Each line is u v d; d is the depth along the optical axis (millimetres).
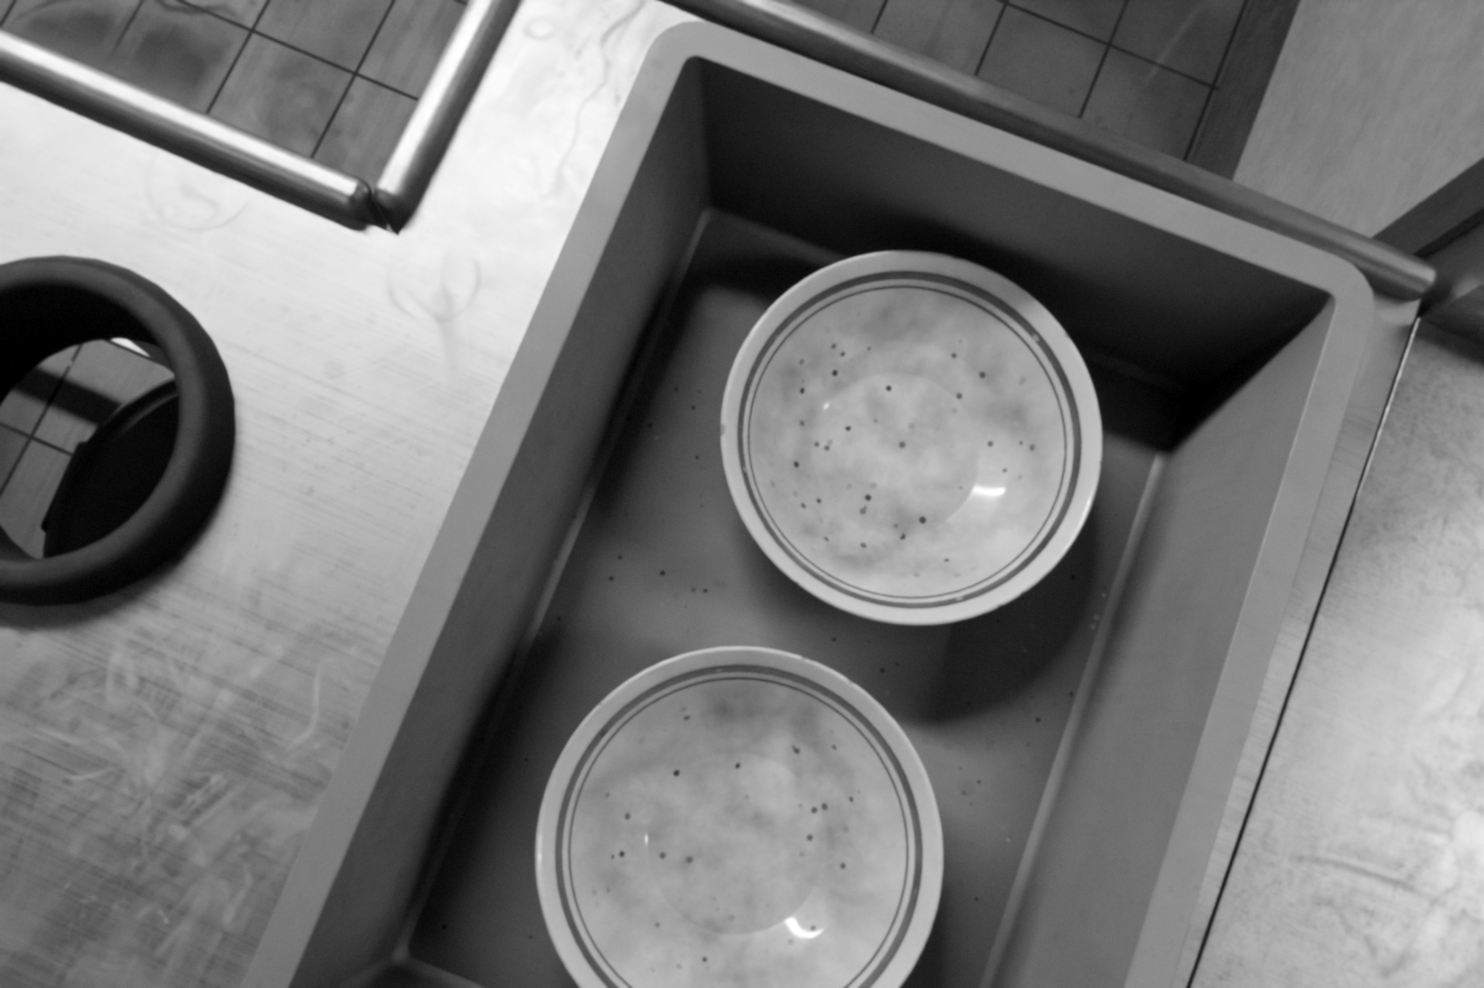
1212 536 697
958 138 674
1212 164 1598
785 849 731
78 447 1206
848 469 771
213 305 799
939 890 677
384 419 790
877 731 699
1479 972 755
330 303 801
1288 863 762
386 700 613
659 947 708
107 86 798
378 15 1756
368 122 1728
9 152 811
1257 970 751
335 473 783
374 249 809
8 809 742
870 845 716
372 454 786
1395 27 1120
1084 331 789
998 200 698
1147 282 718
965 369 775
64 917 733
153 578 768
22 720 751
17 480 1628
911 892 687
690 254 809
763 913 725
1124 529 789
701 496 783
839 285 743
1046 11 1792
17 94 818
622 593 771
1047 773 761
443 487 784
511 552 684
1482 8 941
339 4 1756
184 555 771
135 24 1741
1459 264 804
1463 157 863
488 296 806
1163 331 758
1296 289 675
